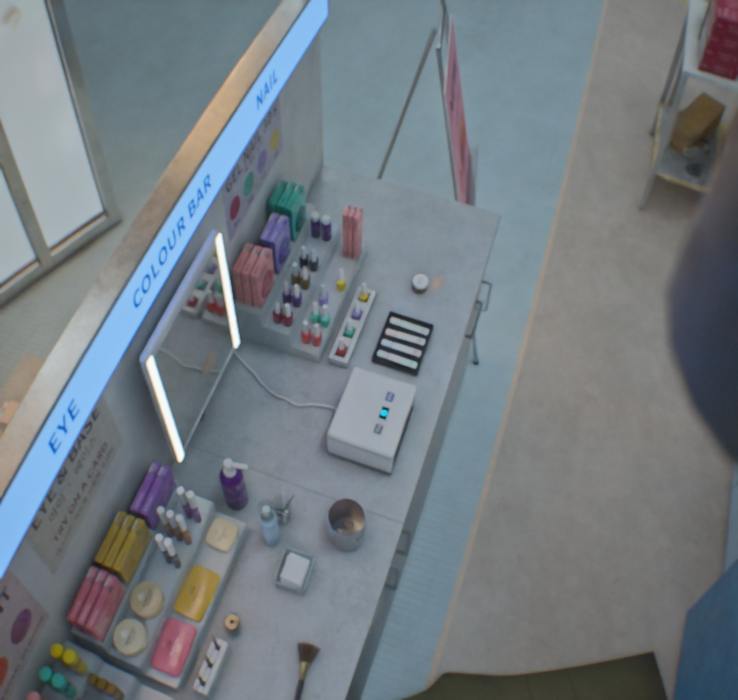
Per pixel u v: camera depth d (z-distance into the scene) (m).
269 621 1.779
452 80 2.481
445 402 2.477
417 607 2.717
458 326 2.220
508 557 2.814
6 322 3.347
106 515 1.685
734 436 0.289
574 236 3.632
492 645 2.645
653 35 4.528
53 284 3.460
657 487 2.959
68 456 1.463
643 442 3.063
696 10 3.365
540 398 3.168
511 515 2.901
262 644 1.750
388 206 2.461
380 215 2.440
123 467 1.711
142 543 1.708
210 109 1.710
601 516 2.897
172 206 1.554
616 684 2.553
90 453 1.546
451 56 2.472
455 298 2.272
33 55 2.843
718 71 3.083
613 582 2.761
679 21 4.626
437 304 2.260
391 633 2.668
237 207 1.957
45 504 1.419
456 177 2.536
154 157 3.891
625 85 4.250
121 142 3.954
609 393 3.182
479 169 3.857
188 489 1.951
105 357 1.449
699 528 2.867
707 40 3.008
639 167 3.894
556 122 4.060
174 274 1.715
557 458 3.026
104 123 4.035
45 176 3.220
